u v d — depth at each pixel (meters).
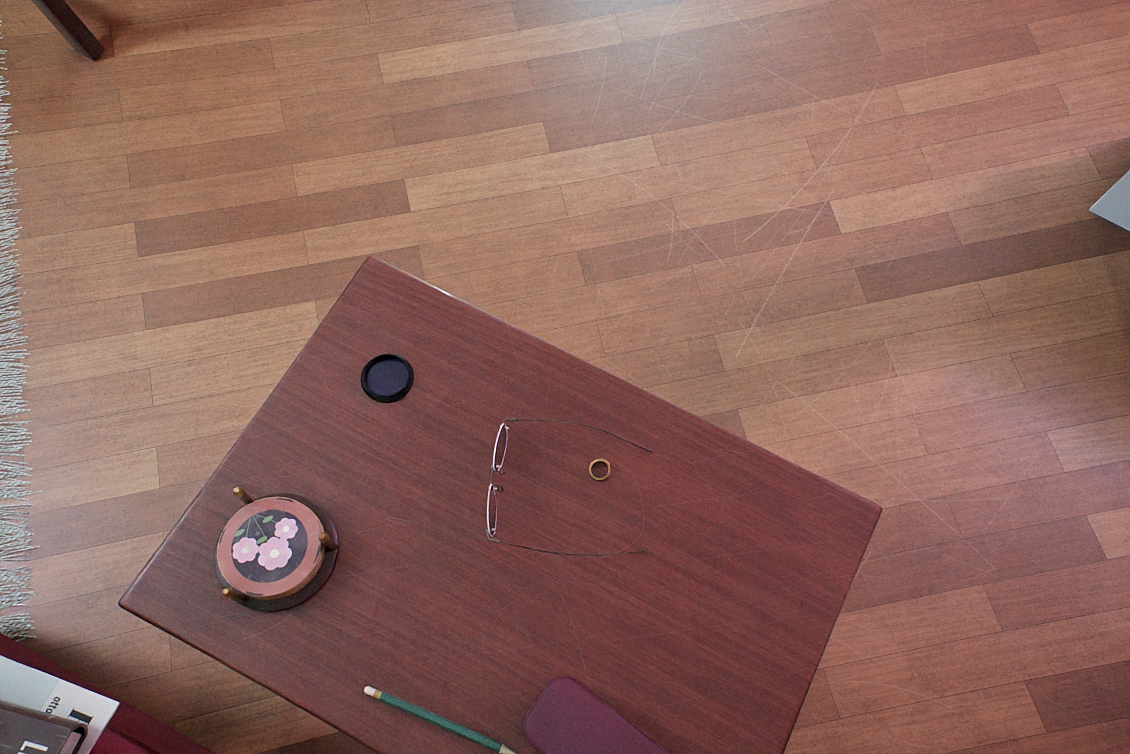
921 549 1.468
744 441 0.913
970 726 1.379
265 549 0.841
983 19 1.833
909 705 1.387
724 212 1.679
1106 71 1.792
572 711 0.786
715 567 0.868
